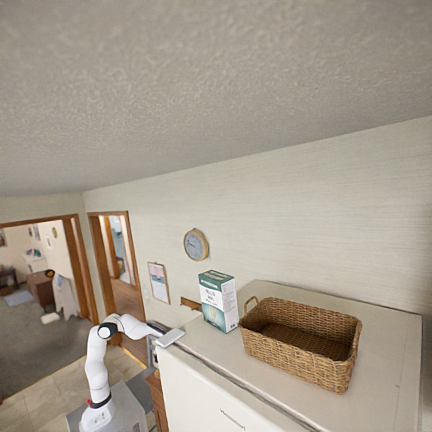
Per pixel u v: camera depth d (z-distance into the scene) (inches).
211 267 67.10
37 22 8.61
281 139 37.07
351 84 17.72
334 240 42.76
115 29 9.39
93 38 9.77
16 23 8.55
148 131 24.44
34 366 128.41
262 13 9.39
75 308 180.97
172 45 10.79
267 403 24.21
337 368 22.94
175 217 74.59
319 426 20.90
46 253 228.50
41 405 102.43
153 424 88.41
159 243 83.90
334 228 42.39
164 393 35.62
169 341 34.53
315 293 45.18
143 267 95.55
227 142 34.78
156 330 60.65
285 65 13.76
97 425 58.44
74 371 121.19
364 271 40.30
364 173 37.75
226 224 60.19
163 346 33.79
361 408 22.04
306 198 44.89
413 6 9.93
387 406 21.96
